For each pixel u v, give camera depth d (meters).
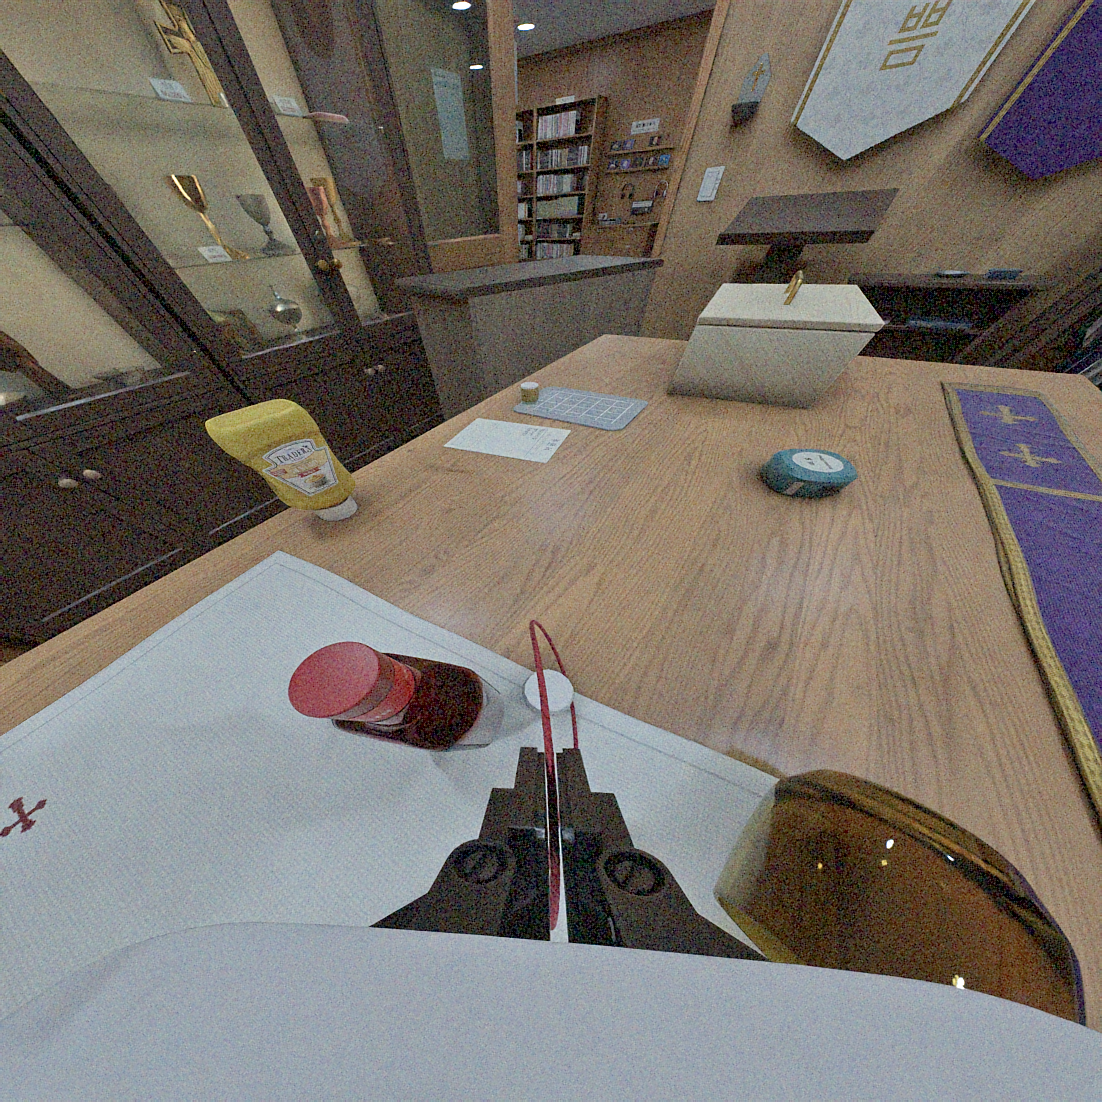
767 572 0.281
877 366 0.593
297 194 1.009
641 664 0.230
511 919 0.052
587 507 0.352
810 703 0.207
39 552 0.964
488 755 0.195
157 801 0.186
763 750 0.191
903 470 0.373
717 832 0.167
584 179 5.006
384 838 0.171
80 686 0.235
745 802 0.174
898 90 1.129
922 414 0.462
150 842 0.174
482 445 0.453
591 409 0.514
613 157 4.716
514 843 0.062
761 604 0.259
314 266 1.135
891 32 1.066
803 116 1.247
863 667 0.222
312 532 0.343
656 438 0.447
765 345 0.444
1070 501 0.321
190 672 0.240
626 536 0.318
